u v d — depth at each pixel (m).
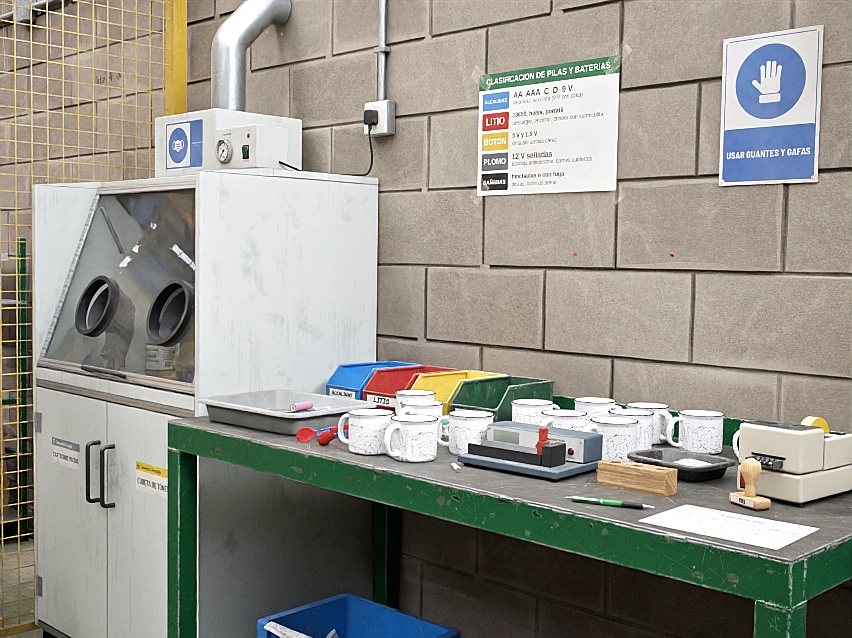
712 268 2.186
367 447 1.997
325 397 2.461
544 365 2.510
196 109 3.527
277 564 2.712
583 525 1.570
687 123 2.217
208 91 3.473
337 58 3.006
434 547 2.795
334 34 3.014
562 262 2.460
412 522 2.851
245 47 3.042
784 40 2.056
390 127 2.828
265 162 2.639
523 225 2.540
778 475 1.650
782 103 2.063
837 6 1.984
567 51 2.430
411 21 2.790
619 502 1.611
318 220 2.746
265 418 2.246
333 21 3.023
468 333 2.679
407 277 2.831
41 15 4.316
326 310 2.782
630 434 1.952
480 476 1.825
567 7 2.427
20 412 4.427
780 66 2.064
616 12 2.332
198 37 3.505
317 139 3.081
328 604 2.623
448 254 2.724
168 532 2.402
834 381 2.014
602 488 1.745
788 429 1.641
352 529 2.892
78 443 2.955
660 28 2.256
